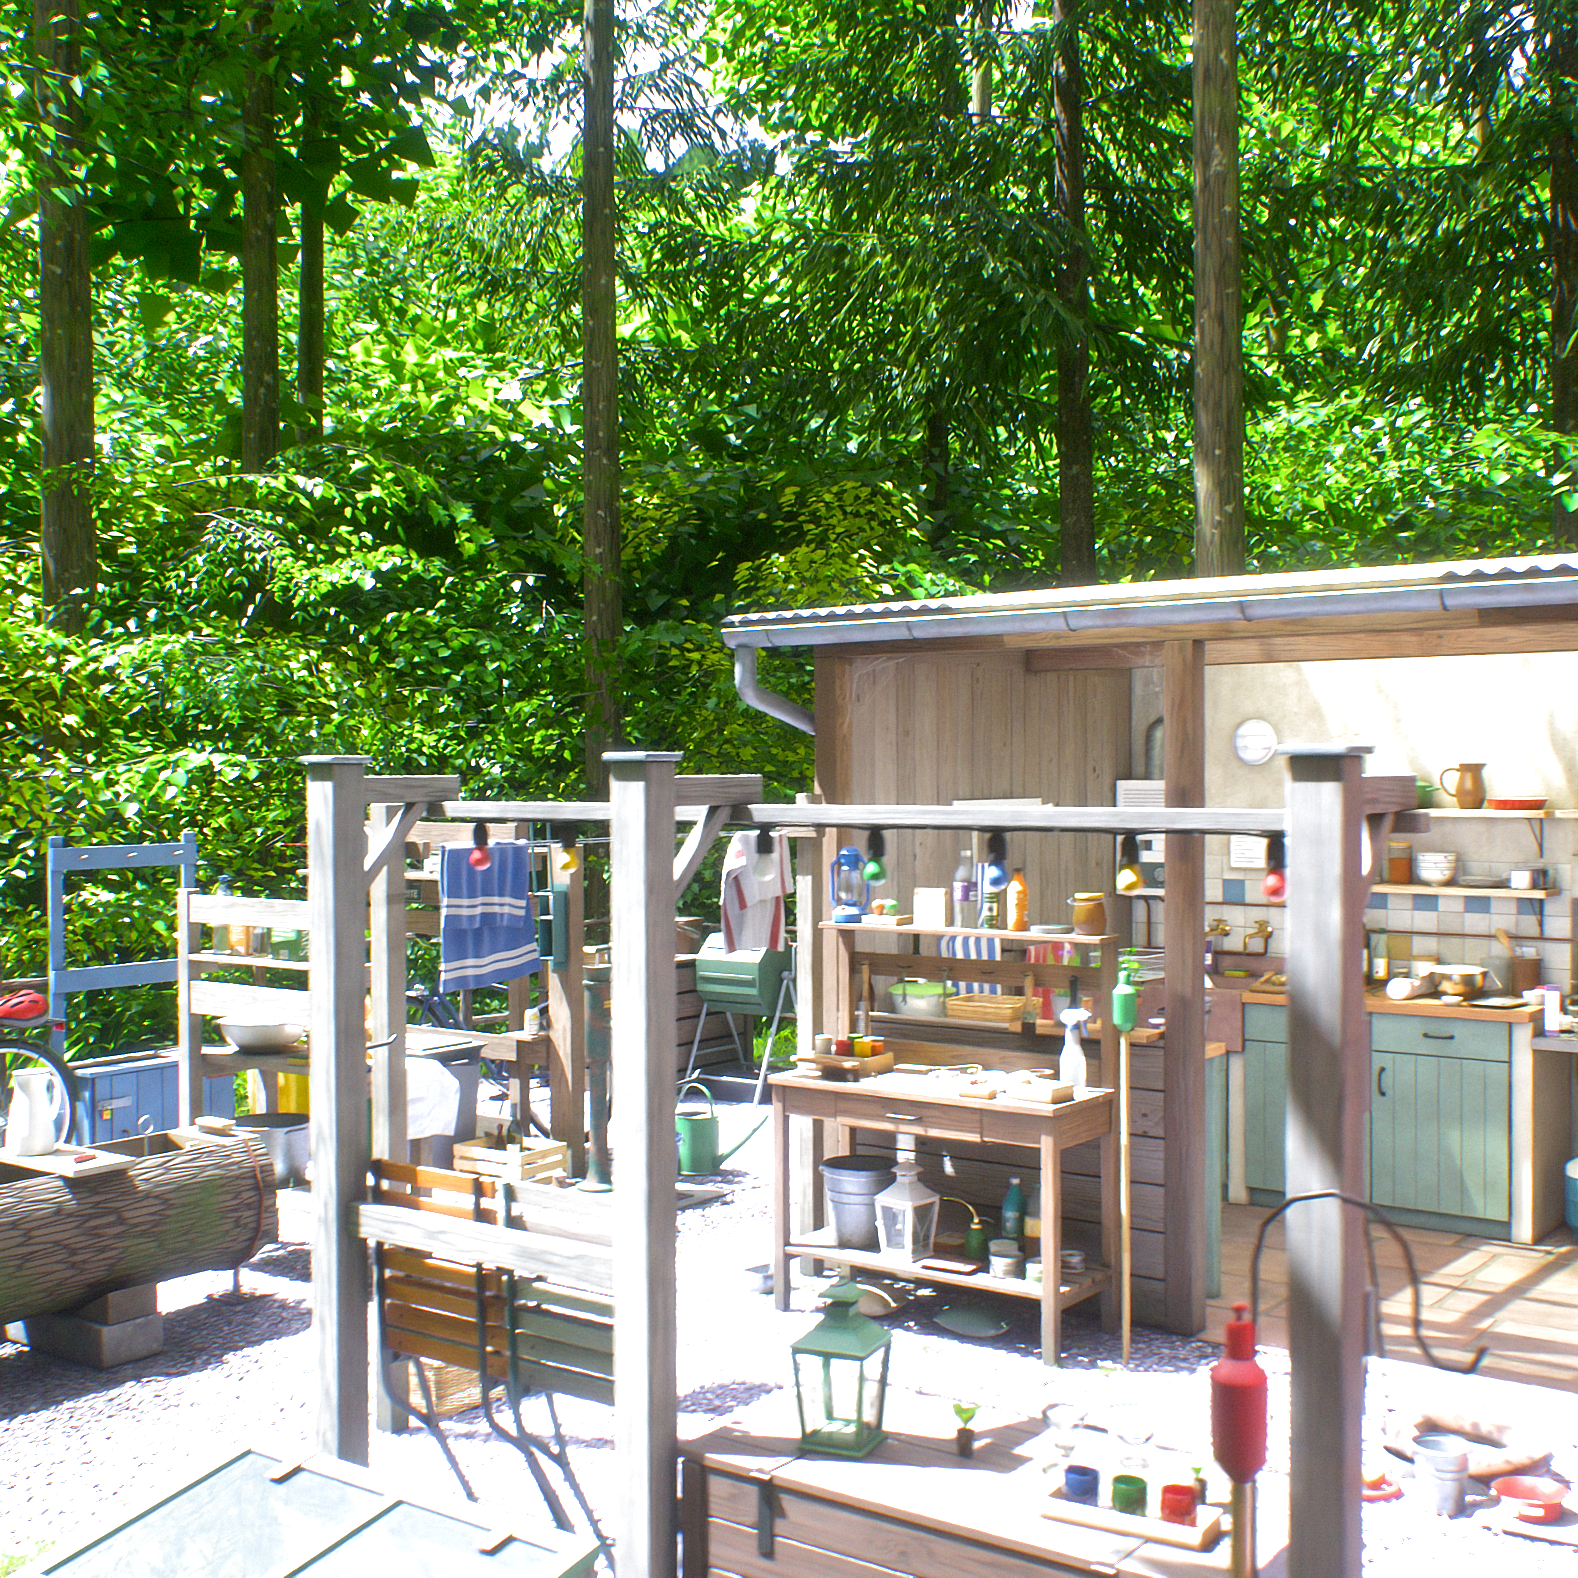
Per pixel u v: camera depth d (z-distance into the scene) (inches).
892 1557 131.62
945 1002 255.01
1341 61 653.94
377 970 207.53
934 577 449.35
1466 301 572.09
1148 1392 221.25
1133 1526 125.41
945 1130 238.47
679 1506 152.94
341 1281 162.92
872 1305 248.80
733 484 872.21
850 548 886.97
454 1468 170.38
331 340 1321.50
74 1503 189.60
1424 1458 184.46
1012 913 247.02
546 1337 155.57
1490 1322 247.46
